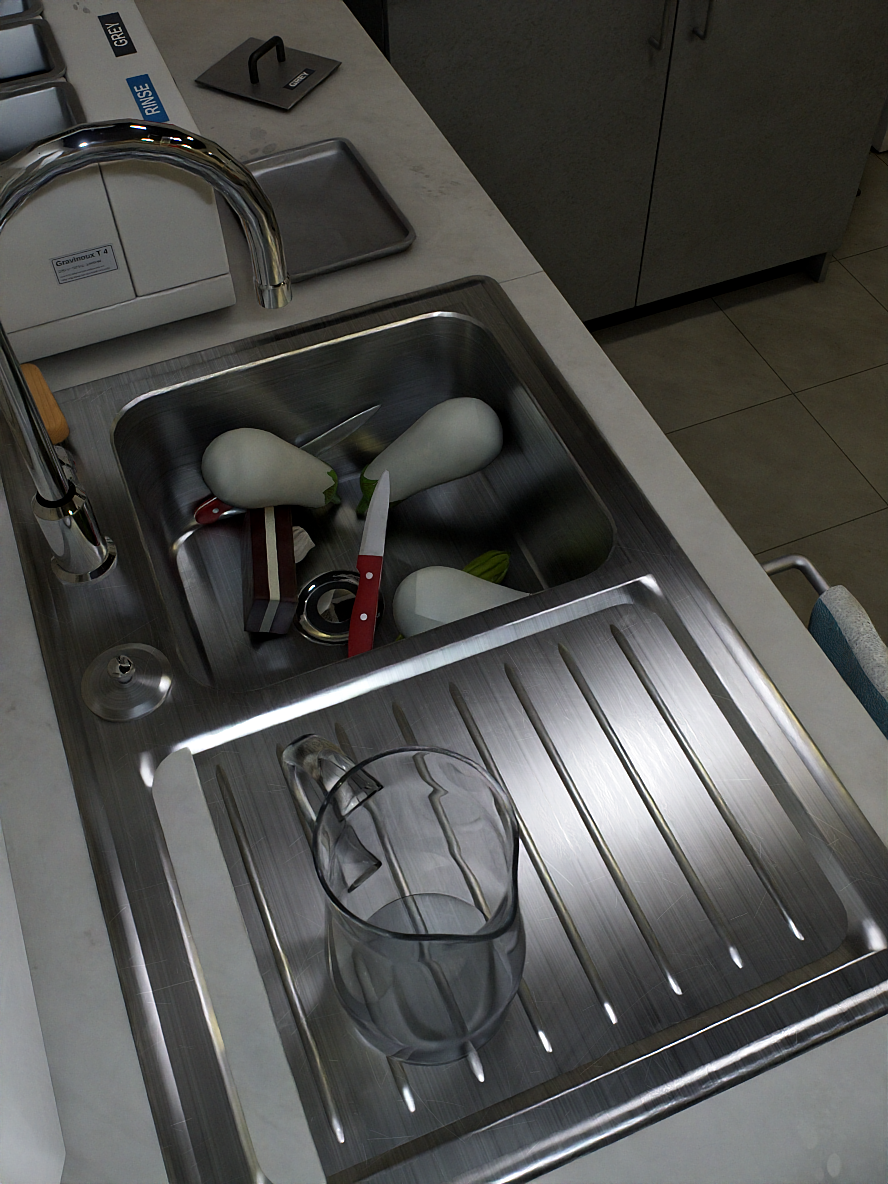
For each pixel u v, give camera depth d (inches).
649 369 92.58
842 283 98.69
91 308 40.62
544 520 42.33
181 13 57.79
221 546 45.25
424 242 45.87
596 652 34.08
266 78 53.11
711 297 97.84
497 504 46.23
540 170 77.32
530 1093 26.60
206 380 41.32
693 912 29.24
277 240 29.61
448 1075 26.97
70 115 39.89
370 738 32.49
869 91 83.17
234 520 46.04
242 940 28.87
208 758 32.20
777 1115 26.12
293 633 42.67
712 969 28.35
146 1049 27.14
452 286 43.92
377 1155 25.93
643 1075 26.63
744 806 30.99
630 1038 27.39
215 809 31.25
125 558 36.27
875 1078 26.55
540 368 41.13
